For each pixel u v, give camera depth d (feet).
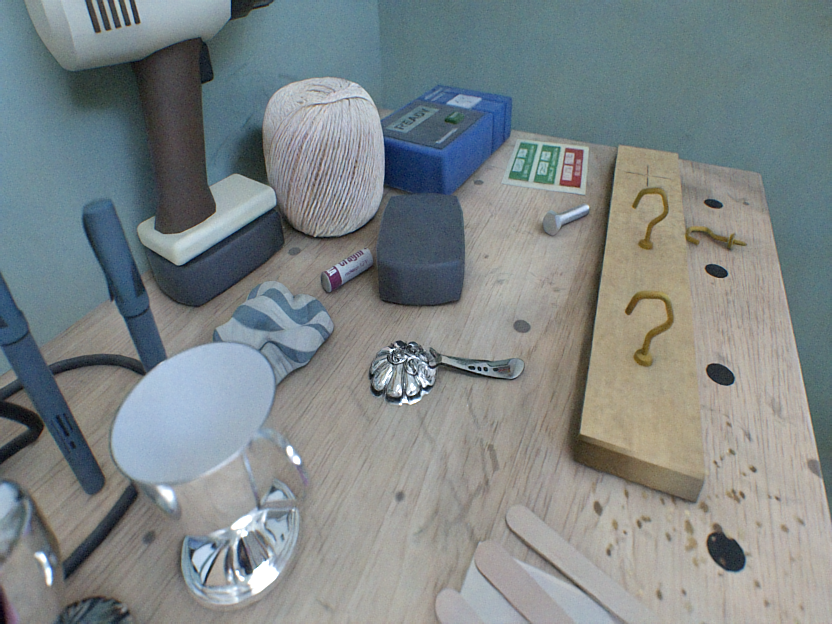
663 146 1.979
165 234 1.223
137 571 0.776
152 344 0.780
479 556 0.769
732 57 1.738
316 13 1.904
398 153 1.658
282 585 0.756
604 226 1.528
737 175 1.773
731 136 1.849
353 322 1.221
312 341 1.081
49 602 0.537
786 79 1.692
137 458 0.669
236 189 1.400
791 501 0.830
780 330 1.151
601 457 0.867
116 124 1.268
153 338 0.779
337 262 1.421
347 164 1.376
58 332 1.232
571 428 0.962
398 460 0.921
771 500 0.833
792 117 1.732
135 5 0.969
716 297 1.251
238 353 0.751
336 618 0.719
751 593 0.723
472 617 0.703
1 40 1.008
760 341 1.125
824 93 1.659
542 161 1.889
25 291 1.143
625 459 0.847
